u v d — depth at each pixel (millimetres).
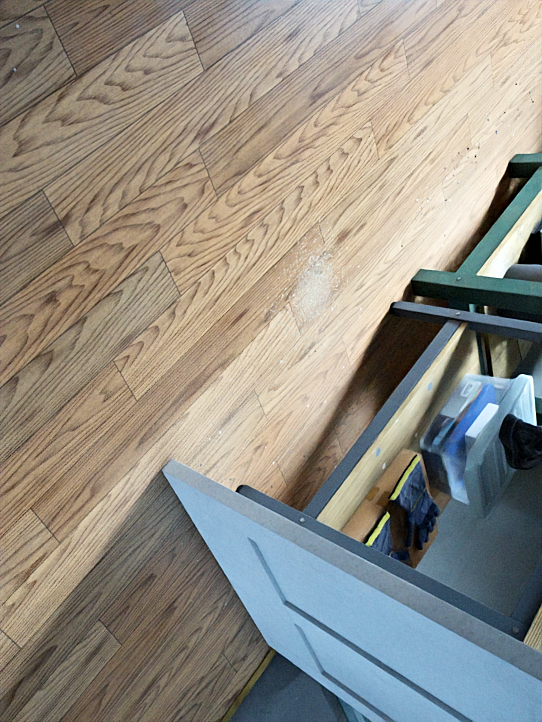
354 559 1109
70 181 1173
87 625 1440
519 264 2102
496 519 1975
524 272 2040
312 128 1598
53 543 1325
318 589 1305
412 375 1767
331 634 1420
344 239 1791
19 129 1087
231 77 1382
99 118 1186
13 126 1078
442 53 1928
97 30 1145
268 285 1612
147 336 1378
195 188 1380
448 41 1936
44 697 1399
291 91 1518
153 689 1645
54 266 1188
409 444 1752
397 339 2113
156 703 1666
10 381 1177
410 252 2050
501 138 2313
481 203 2316
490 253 2044
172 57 1267
